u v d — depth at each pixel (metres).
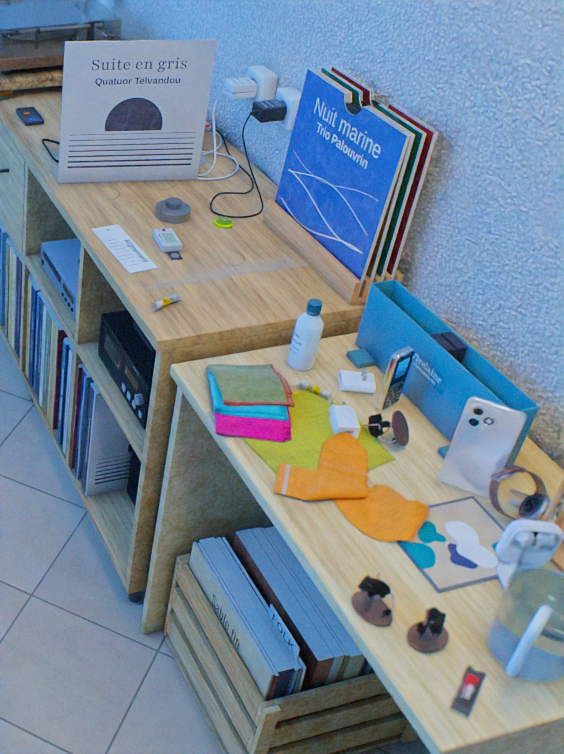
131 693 2.008
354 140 1.723
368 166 1.694
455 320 1.690
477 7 1.528
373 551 1.352
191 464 1.835
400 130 1.611
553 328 1.482
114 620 2.156
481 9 1.521
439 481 1.465
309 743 1.824
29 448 2.606
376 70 1.789
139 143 2.108
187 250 1.927
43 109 2.486
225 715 1.869
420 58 1.671
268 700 1.711
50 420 2.500
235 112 2.316
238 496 1.933
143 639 2.116
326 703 1.747
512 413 1.347
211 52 1.997
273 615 1.749
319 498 1.421
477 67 1.548
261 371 1.645
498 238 1.562
